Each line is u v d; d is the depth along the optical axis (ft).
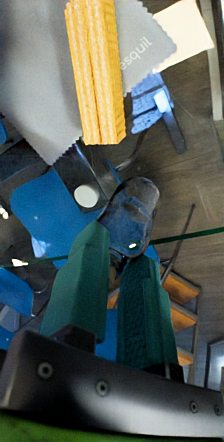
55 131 0.620
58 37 0.458
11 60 0.526
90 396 0.169
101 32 0.363
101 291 0.311
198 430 0.205
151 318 0.345
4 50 0.513
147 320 0.345
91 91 0.443
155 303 0.373
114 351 1.777
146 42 0.412
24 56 0.510
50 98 0.563
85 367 0.186
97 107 0.460
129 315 0.401
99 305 0.292
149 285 0.400
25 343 0.168
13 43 0.495
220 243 3.433
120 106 0.491
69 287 0.310
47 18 0.435
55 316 0.291
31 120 0.623
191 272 4.026
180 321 3.667
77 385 0.170
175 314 3.589
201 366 6.251
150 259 0.463
